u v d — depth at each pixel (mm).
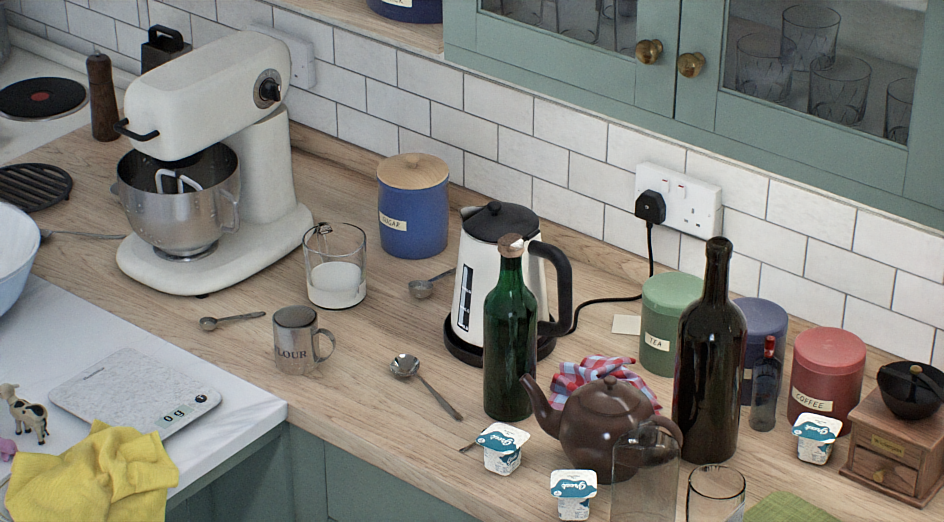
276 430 2762
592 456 2511
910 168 2206
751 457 2614
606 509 2513
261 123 3020
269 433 2750
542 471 2585
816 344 2631
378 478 2697
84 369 2798
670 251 2944
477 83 3061
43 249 3103
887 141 2216
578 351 2844
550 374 2790
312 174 3333
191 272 2973
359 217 3199
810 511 2507
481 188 3161
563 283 2718
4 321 2912
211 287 2965
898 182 2226
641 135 2881
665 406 2720
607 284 3012
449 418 2692
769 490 2549
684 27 2333
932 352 2706
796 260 2789
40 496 2483
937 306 2659
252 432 2681
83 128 3488
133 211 2925
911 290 2676
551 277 3031
